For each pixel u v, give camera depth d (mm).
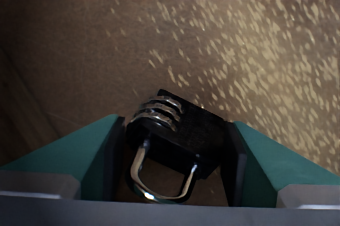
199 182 184
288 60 162
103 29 160
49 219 57
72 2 157
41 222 56
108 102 172
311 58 161
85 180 93
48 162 97
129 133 151
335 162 178
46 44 163
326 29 157
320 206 76
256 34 159
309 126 172
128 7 157
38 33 162
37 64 167
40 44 163
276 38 159
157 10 157
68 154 104
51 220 57
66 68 167
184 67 165
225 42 160
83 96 171
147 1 156
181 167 147
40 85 170
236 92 168
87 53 164
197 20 158
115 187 133
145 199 125
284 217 64
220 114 172
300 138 174
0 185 72
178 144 145
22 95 164
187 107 166
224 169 149
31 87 170
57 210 60
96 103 172
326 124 172
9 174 77
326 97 167
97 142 116
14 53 165
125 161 182
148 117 148
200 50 162
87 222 57
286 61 162
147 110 152
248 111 171
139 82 168
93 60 165
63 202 62
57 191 72
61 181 76
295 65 163
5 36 163
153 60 164
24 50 165
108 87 169
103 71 167
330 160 178
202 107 171
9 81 160
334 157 177
